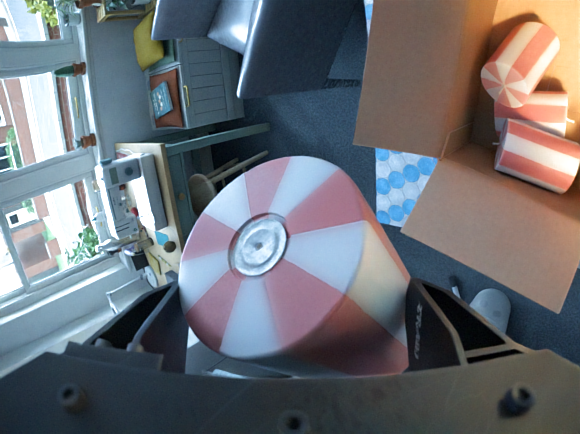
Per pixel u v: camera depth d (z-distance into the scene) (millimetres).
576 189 384
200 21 1360
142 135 2121
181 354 115
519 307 1324
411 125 376
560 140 324
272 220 111
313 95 1753
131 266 2223
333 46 1201
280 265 100
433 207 373
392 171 620
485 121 464
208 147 2511
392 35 327
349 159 1743
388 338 117
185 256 123
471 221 348
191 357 1748
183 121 1847
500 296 1339
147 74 1976
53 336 1785
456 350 77
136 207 1975
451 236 352
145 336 87
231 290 104
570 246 286
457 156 412
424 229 368
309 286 91
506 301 1366
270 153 2117
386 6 311
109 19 1671
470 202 356
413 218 378
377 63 346
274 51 1019
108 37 1763
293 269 97
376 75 353
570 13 333
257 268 104
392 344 123
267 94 1150
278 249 104
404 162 597
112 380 51
